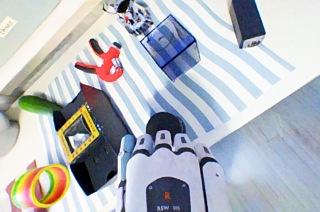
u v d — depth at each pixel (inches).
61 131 11.50
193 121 11.48
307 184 33.82
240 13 10.59
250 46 10.72
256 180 37.37
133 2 11.23
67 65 18.61
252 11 10.33
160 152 4.89
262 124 39.29
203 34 12.65
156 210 3.57
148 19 12.78
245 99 10.45
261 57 10.62
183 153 4.85
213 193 3.85
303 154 35.11
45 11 12.93
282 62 10.08
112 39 16.56
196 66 12.30
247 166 38.64
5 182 18.44
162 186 4.00
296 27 10.25
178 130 9.76
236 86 10.86
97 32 17.79
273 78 10.08
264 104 10.02
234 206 37.95
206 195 3.83
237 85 10.85
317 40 9.66
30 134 18.54
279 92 9.85
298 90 37.93
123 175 5.33
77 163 11.21
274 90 9.97
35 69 19.26
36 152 17.46
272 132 38.15
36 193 15.82
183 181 4.12
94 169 11.18
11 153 19.18
